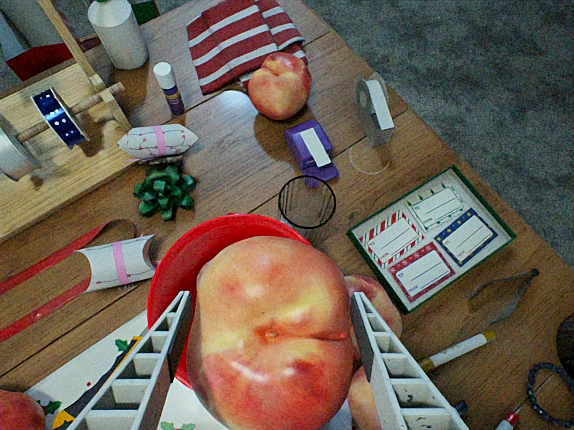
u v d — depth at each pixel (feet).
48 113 1.463
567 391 1.513
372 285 1.400
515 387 1.513
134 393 0.414
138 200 1.749
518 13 5.662
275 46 1.998
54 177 1.727
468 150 4.789
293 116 1.939
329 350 0.545
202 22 2.070
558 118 5.004
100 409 0.395
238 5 2.053
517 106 5.056
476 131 4.894
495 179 4.652
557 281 1.672
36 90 1.893
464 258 1.684
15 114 1.840
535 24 5.593
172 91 1.754
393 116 1.958
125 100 1.943
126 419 0.374
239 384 0.517
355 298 0.571
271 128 1.909
